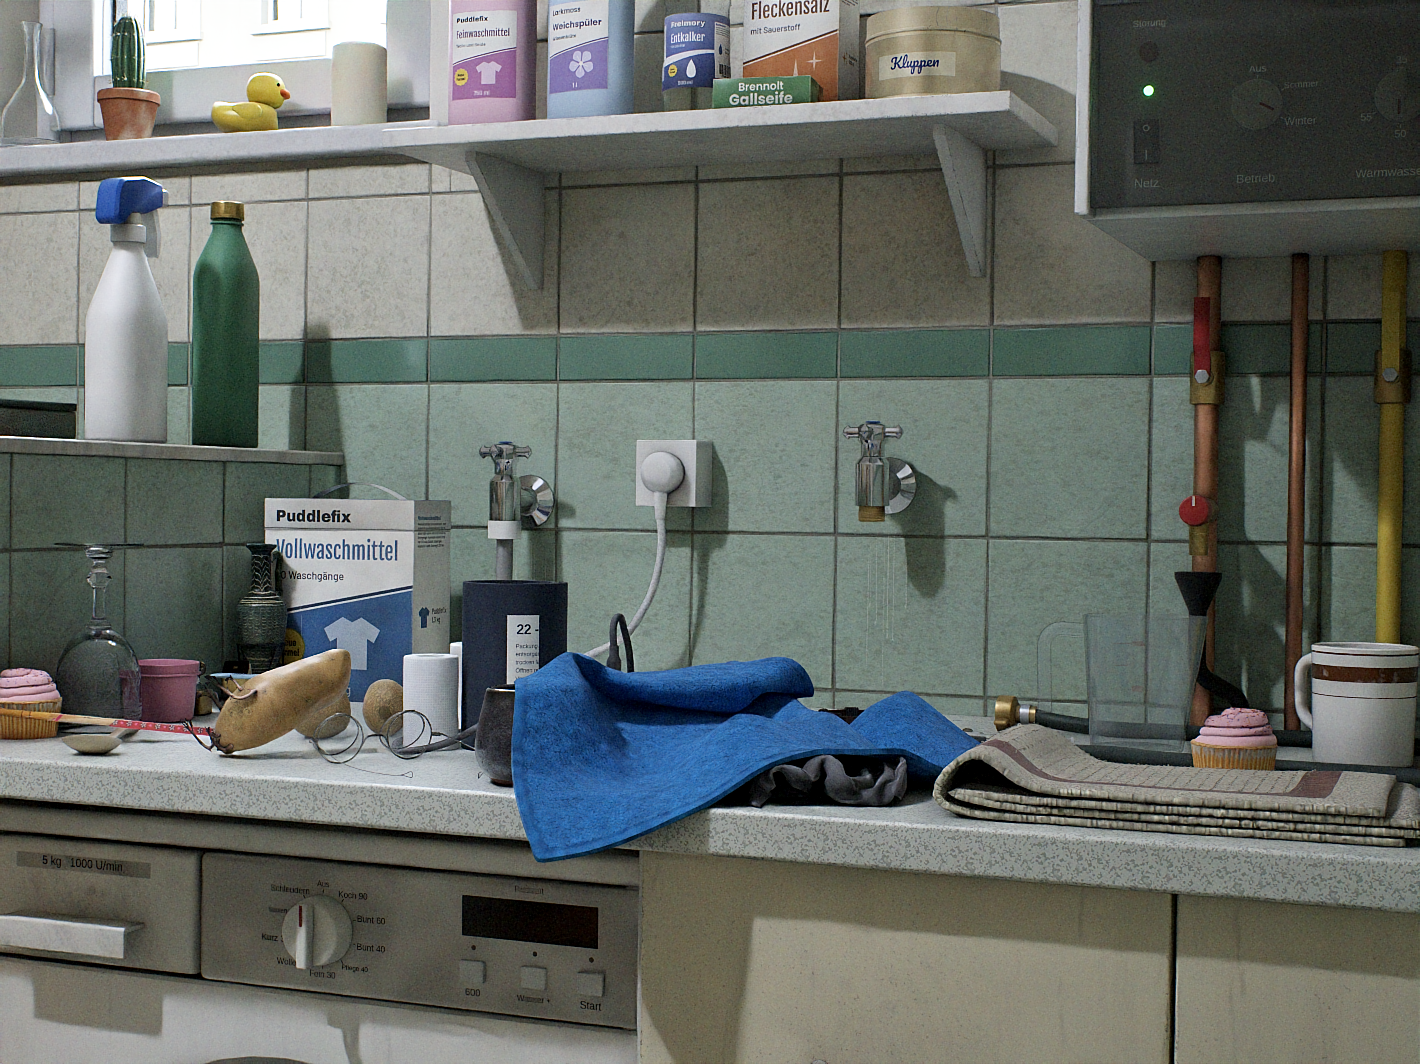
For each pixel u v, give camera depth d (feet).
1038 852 4.200
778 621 6.725
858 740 4.744
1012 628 6.437
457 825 4.698
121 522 6.201
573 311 6.987
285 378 7.415
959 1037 4.333
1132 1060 4.199
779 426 6.717
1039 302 6.393
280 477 6.981
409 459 7.230
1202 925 4.144
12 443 5.732
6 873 5.460
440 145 6.479
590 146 6.461
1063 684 6.379
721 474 6.794
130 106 7.643
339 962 5.082
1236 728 4.885
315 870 5.105
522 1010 4.896
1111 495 6.317
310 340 7.382
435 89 7.204
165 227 7.602
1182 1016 4.161
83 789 5.086
